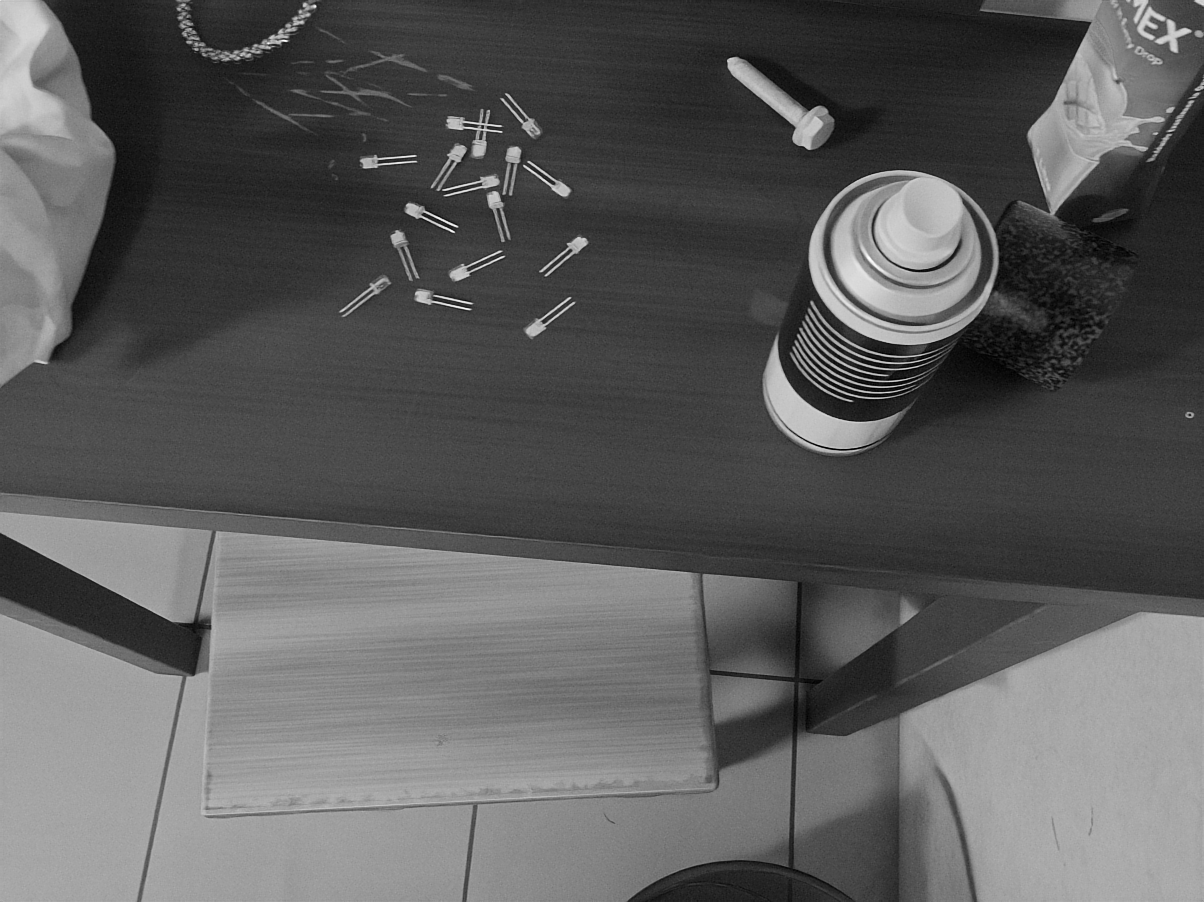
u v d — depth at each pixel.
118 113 0.460
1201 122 0.458
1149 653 0.606
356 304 0.432
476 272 0.436
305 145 0.455
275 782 0.665
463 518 0.405
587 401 0.419
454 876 1.070
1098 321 0.373
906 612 1.121
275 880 1.069
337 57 0.468
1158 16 0.336
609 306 0.432
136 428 0.416
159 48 0.470
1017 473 0.410
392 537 0.416
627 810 1.089
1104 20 0.367
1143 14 0.341
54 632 0.905
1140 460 0.412
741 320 0.430
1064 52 0.469
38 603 0.812
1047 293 0.377
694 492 0.408
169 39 0.471
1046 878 0.719
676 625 0.694
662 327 0.429
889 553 0.401
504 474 0.410
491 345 0.427
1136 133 0.380
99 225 0.432
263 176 0.450
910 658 0.744
